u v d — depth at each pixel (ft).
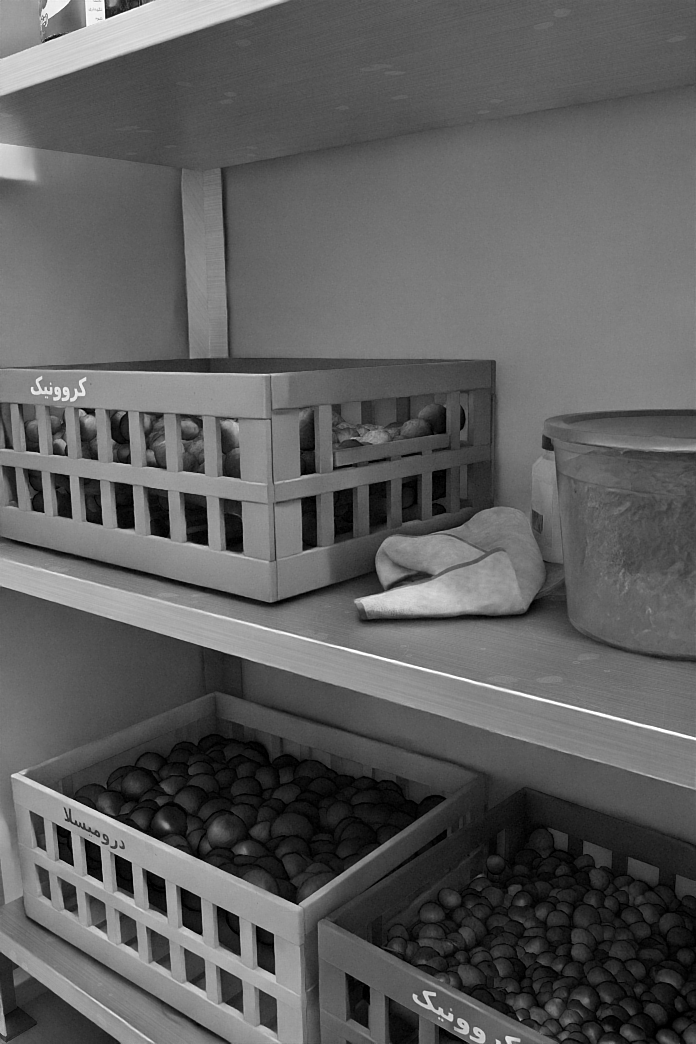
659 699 1.702
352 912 2.496
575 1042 2.137
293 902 2.737
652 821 2.992
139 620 2.474
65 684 3.710
